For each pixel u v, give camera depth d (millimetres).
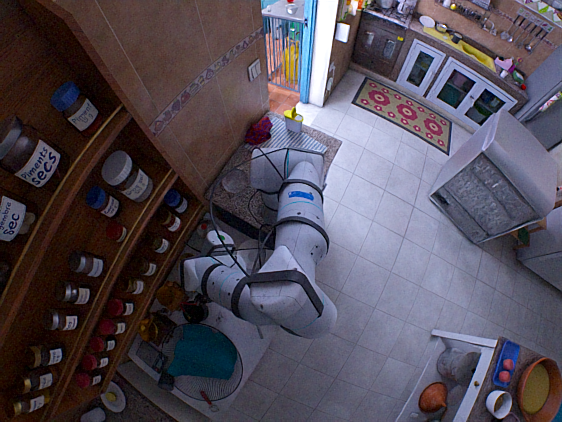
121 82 402
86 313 420
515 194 1110
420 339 1530
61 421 482
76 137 320
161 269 679
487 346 900
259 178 637
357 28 2034
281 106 2367
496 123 1158
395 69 2282
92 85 301
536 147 1085
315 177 586
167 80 532
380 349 1529
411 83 2304
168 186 547
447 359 1236
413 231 1872
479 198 1434
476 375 843
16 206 214
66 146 315
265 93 1108
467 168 1380
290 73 2330
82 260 378
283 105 2372
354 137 2217
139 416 662
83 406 604
